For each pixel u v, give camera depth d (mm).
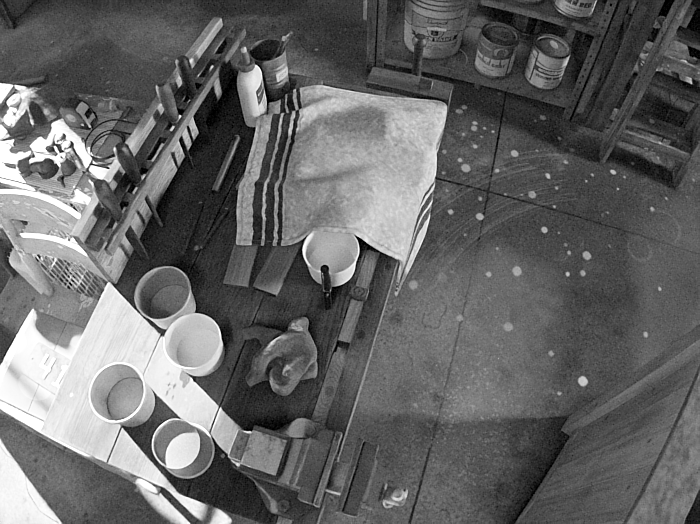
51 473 1584
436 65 2288
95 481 1580
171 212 1022
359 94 1146
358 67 2422
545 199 2073
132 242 919
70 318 1366
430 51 2266
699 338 920
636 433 1036
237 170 1067
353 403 851
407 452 1636
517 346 1793
